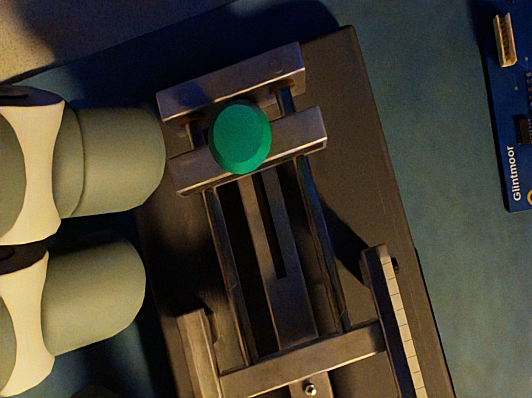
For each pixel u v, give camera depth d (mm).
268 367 248
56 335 161
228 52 300
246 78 250
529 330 284
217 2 304
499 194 289
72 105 147
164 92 251
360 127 281
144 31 305
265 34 299
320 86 283
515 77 290
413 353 237
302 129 242
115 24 306
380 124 282
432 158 291
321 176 281
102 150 145
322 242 249
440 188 290
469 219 289
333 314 249
